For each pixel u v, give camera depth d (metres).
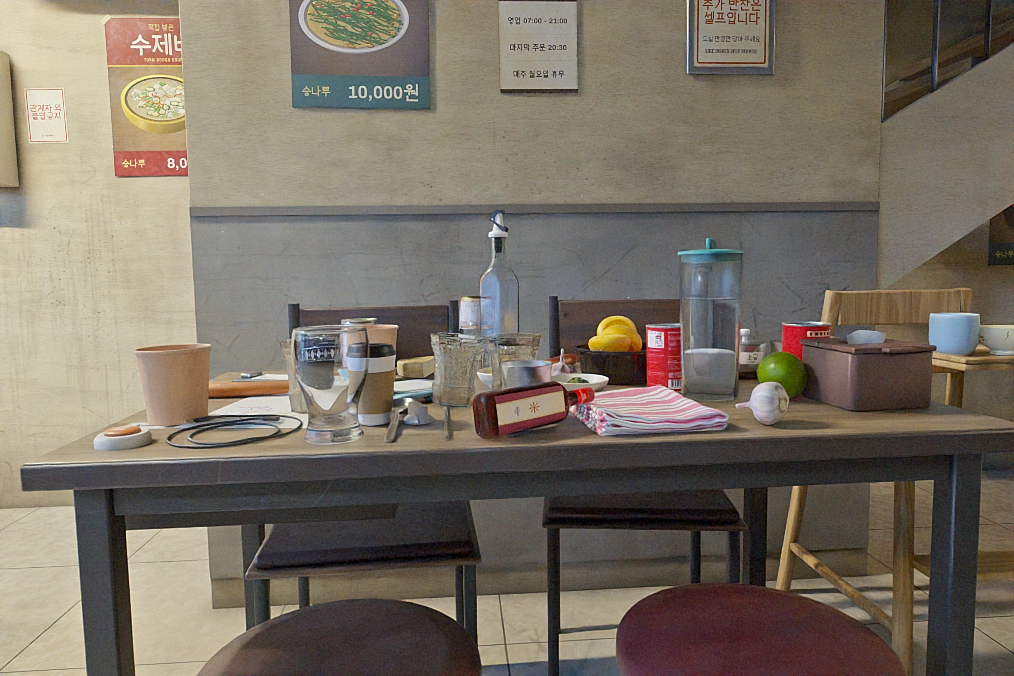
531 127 1.831
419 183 1.821
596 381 1.122
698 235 1.888
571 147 1.844
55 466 0.746
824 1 1.862
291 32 1.761
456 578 1.551
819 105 1.885
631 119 1.849
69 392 2.708
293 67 1.768
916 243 1.985
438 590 1.922
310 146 1.792
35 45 2.588
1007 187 1.991
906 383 0.949
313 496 0.817
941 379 2.984
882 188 1.963
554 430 0.863
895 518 1.444
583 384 1.045
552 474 0.840
